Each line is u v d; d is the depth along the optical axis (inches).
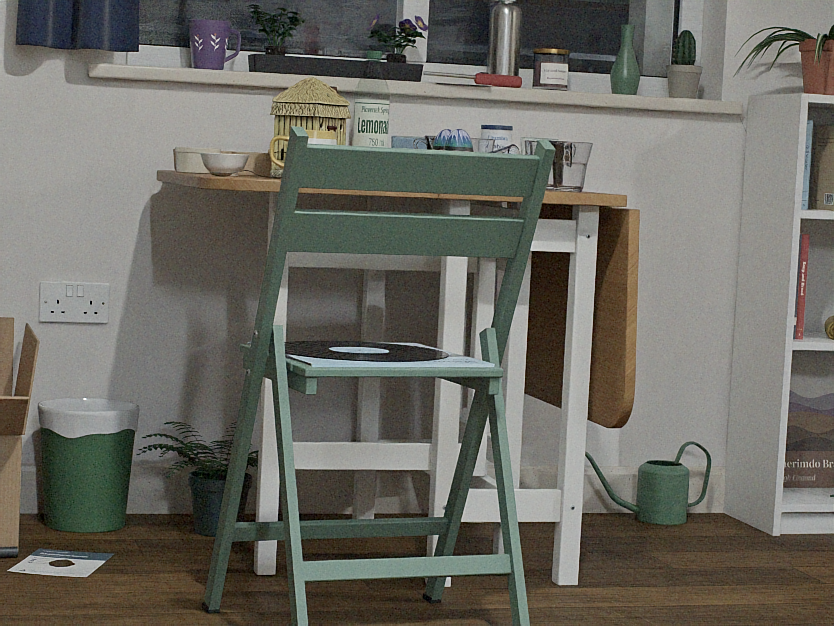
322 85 138.50
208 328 160.98
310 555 146.97
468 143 136.14
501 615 130.54
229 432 162.25
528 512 139.98
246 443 121.07
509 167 117.47
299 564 113.61
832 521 166.47
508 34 166.49
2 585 131.86
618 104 167.28
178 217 159.47
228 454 156.12
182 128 158.89
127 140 157.79
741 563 151.86
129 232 158.52
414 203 164.69
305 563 114.16
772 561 153.22
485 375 119.35
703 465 174.03
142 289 159.23
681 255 171.60
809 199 173.55
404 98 163.62
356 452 140.24
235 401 162.15
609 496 167.19
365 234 116.48
